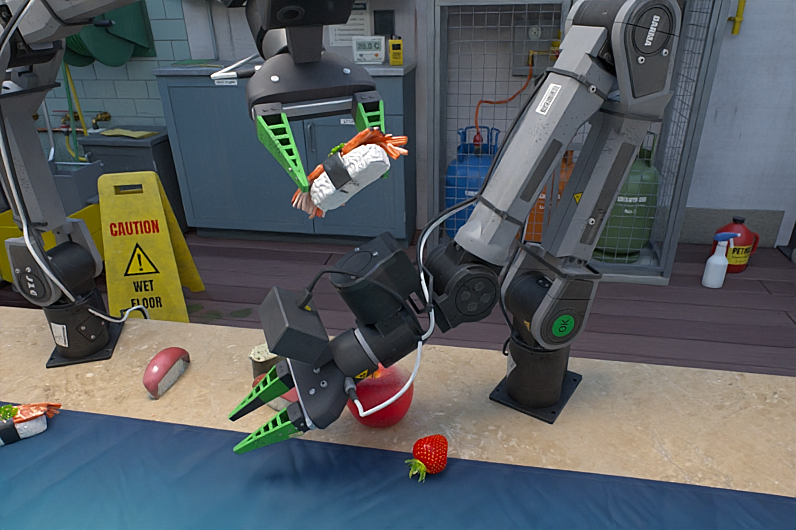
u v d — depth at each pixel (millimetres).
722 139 2576
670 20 458
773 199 2651
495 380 685
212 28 2760
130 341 782
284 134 415
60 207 682
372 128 387
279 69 431
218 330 803
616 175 531
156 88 2997
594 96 487
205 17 2780
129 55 2763
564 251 558
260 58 2820
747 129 2537
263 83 422
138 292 2115
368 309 506
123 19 2682
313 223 2799
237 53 2831
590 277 551
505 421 619
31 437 613
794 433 592
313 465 567
